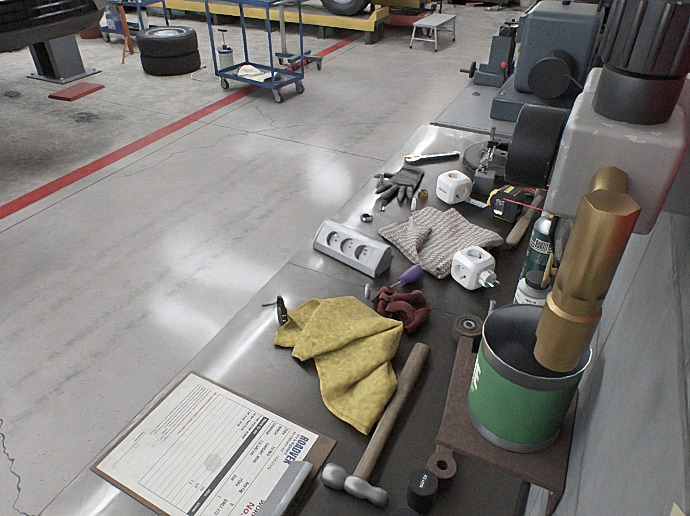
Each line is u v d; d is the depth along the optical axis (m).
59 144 3.898
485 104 2.223
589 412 0.459
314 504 0.738
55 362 2.107
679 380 0.243
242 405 0.874
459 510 0.731
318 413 0.865
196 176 3.469
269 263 2.666
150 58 5.220
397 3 7.542
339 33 6.904
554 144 0.269
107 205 3.149
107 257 2.706
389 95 4.836
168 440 0.818
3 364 2.097
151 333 2.245
